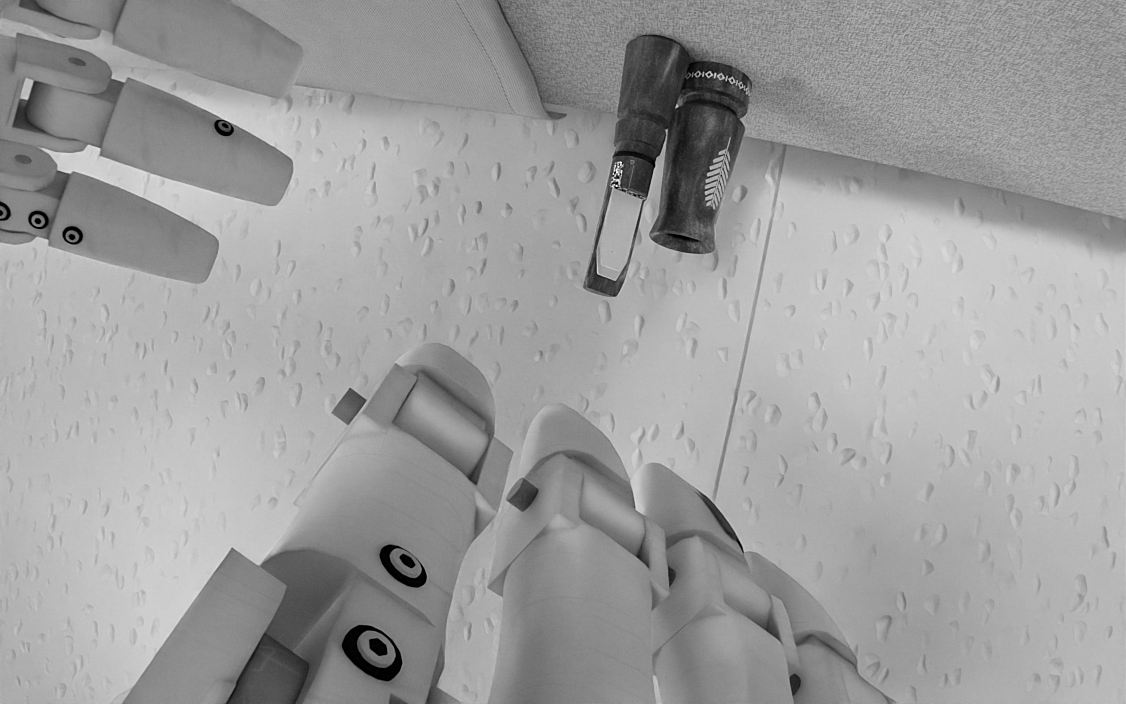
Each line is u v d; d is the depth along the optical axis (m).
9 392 0.515
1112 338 0.412
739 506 0.433
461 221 0.478
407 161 0.488
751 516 0.431
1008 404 0.417
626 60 0.304
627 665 0.063
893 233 0.438
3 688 0.488
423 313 0.474
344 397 0.075
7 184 0.124
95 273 0.514
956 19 0.238
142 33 0.117
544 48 0.332
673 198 0.308
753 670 0.077
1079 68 0.241
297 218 0.495
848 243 0.442
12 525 0.501
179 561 0.478
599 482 0.094
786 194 0.450
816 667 0.093
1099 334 0.413
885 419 0.427
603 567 0.073
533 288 0.466
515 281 0.468
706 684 0.076
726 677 0.076
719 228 0.454
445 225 0.479
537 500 0.085
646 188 0.300
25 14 0.108
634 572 0.076
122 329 0.505
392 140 0.492
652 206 0.461
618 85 0.351
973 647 0.403
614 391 0.451
